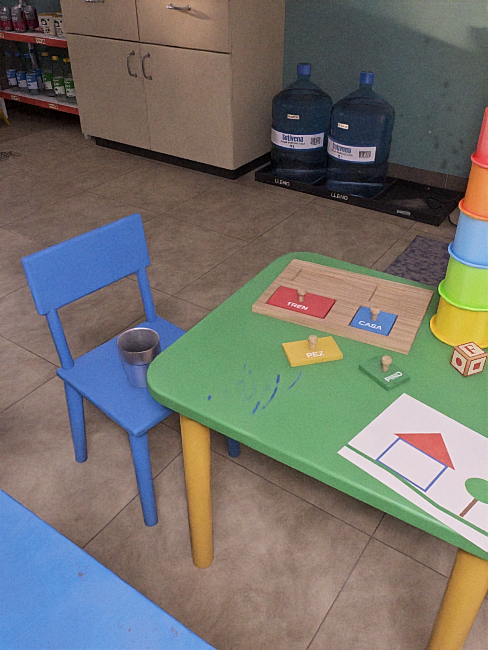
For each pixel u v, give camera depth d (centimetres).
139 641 56.3
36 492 123.7
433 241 216.4
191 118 260.1
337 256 209.2
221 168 271.8
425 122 243.2
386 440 71.0
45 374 155.8
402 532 115.0
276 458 71.3
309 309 92.7
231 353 85.5
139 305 183.5
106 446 134.4
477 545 59.0
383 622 100.3
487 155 71.9
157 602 103.5
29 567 62.9
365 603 103.1
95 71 280.4
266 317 93.2
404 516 63.6
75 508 120.2
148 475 109.2
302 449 70.0
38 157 299.2
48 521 117.7
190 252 212.5
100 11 260.5
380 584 106.0
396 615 101.3
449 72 228.3
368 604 102.9
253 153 271.7
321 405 76.3
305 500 121.6
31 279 103.5
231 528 116.0
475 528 60.7
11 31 325.6
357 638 98.1
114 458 131.4
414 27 227.7
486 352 85.3
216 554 111.3
